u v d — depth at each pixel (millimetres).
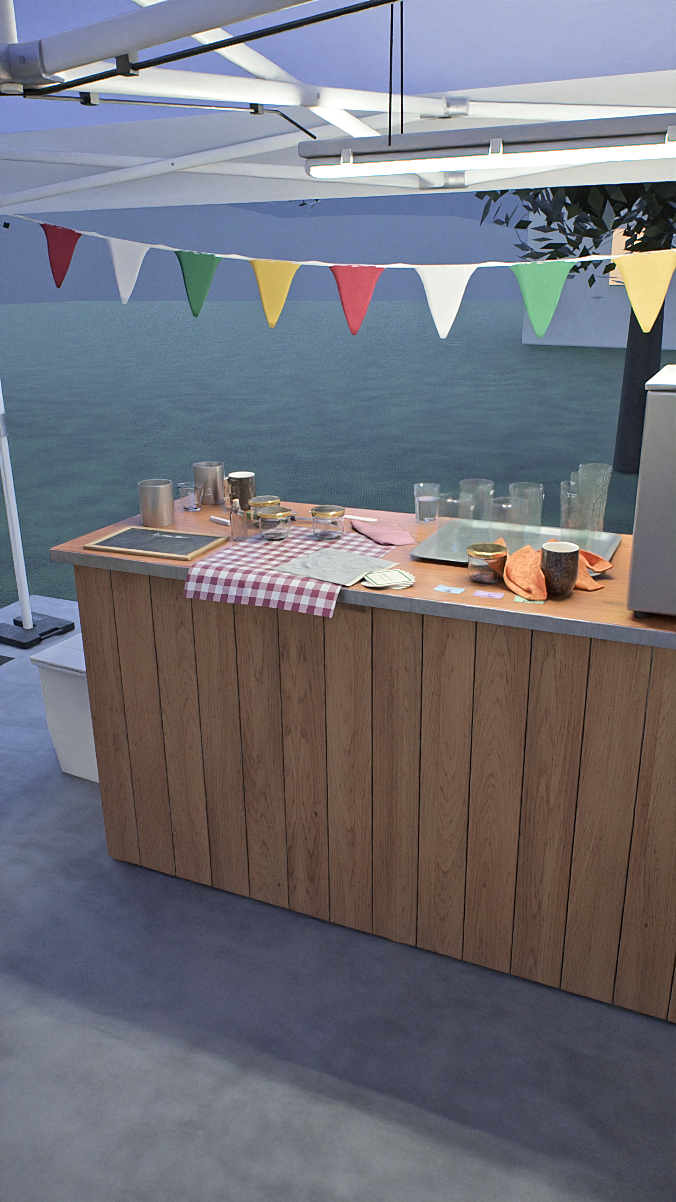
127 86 1449
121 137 3324
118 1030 2025
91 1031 2023
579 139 1780
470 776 2025
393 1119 1803
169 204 3330
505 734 1944
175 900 2444
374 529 2353
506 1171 1695
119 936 2314
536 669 1866
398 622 1964
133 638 2295
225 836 2383
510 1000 2093
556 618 1757
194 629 2204
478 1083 1880
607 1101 1835
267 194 3182
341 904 2291
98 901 2445
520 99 2750
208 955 2245
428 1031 2011
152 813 2469
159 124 3246
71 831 2756
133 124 3286
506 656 1885
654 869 1900
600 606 1805
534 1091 1860
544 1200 1641
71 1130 1789
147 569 2137
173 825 2450
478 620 1827
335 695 2094
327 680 2089
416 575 2005
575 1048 1962
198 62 2793
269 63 1857
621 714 1820
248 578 2016
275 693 2165
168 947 2273
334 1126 1790
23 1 2566
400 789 2103
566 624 1753
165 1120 1807
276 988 2138
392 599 1893
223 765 2306
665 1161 1710
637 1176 1683
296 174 3063
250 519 2485
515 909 2078
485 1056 1945
